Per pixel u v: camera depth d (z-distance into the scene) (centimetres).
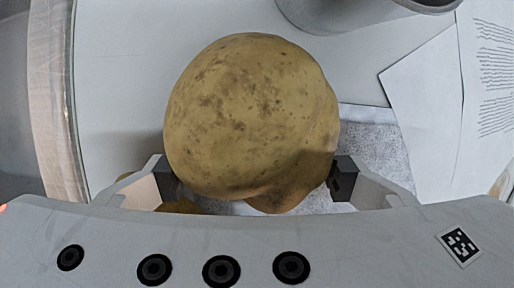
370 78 13.3
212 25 11.2
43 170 11.6
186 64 11.6
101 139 12.0
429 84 13.6
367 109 13.4
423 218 5.2
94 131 11.8
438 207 5.6
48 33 9.3
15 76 28.4
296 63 6.1
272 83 5.8
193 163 6.5
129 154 12.6
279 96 5.9
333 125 8.4
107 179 12.8
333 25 9.1
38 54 9.5
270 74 5.8
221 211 14.0
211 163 6.4
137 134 12.3
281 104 6.0
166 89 11.8
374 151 14.4
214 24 11.2
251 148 6.5
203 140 6.2
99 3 9.7
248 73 5.8
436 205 5.7
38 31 9.1
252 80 5.8
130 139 12.3
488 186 18.7
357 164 9.4
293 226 5.3
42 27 9.1
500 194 20.7
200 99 5.9
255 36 6.5
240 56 5.9
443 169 16.0
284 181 8.5
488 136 16.1
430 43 13.0
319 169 8.7
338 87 13.2
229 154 6.4
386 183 8.0
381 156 14.6
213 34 11.3
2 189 27.5
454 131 15.0
